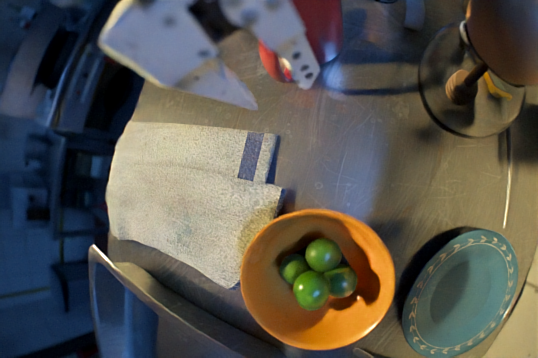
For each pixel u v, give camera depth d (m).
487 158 0.128
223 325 0.200
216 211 0.217
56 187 0.849
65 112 0.813
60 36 0.632
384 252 0.120
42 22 0.671
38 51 0.763
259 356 0.161
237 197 0.208
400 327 0.150
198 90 0.100
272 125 0.210
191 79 0.091
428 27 0.147
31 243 1.115
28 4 0.505
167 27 0.056
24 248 1.045
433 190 0.151
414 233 0.155
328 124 0.189
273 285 0.178
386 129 0.169
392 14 0.163
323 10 0.122
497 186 0.122
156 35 0.058
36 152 0.903
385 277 0.125
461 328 0.118
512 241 0.109
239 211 0.207
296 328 0.151
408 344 0.143
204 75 0.091
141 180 0.263
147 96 0.288
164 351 0.255
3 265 0.825
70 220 1.497
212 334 0.177
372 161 0.173
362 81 0.178
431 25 0.146
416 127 0.158
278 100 0.209
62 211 1.376
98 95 1.460
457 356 0.115
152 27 0.054
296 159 0.199
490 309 0.105
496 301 0.102
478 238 0.119
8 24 0.450
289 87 0.205
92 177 1.505
